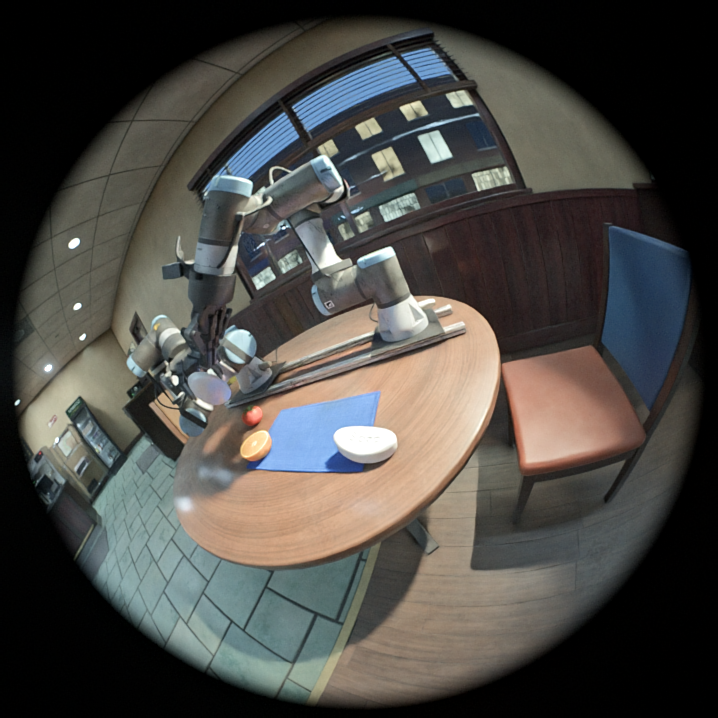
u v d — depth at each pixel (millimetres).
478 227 1062
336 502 274
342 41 411
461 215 1051
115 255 1798
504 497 721
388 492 258
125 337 3531
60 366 2135
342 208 1257
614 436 302
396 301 507
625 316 338
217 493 371
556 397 501
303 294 1666
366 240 1304
